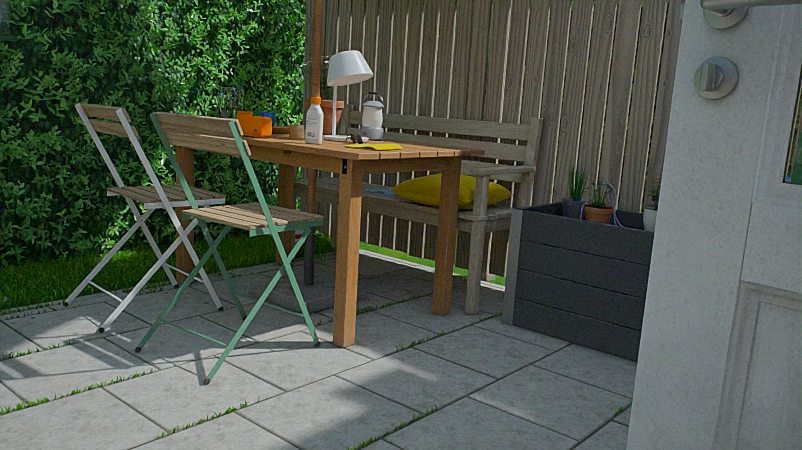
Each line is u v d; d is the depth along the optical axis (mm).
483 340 2691
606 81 2992
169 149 2342
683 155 884
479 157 3486
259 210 2507
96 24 3376
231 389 2116
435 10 3556
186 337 2529
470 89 3463
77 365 2222
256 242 4123
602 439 1940
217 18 3859
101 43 3332
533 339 2737
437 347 2583
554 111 3170
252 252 3796
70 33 3178
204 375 2206
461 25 3459
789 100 797
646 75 2875
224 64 3912
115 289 3067
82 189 3470
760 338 847
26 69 3158
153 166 3654
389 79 3826
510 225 3137
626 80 2933
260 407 2006
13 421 1837
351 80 2880
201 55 3887
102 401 1982
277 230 2289
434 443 1856
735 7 768
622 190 2995
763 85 807
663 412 934
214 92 3984
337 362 2381
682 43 873
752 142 821
